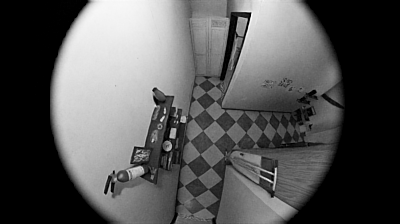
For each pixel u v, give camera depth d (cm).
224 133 179.8
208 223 57.5
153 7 30.3
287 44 37.2
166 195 67.1
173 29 72.3
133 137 39.6
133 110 41.0
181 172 140.7
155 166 41.6
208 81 266.1
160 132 54.5
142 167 36.2
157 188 53.1
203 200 100.1
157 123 58.2
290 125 153.4
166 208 55.4
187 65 159.3
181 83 134.2
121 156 27.2
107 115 22.9
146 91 52.8
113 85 25.5
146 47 42.8
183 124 120.4
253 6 28.8
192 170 142.5
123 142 31.0
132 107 40.1
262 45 52.7
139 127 46.2
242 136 170.1
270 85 98.9
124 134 32.7
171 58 85.4
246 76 97.7
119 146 27.7
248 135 168.8
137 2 16.8
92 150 12.0
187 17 106.1
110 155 20.5
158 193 51.8
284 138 140.7
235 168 103.5
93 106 15.7
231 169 109.7
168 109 63.7
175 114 92.3
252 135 166.9
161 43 59.0
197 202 97.7
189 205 93.2
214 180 126.1
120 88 30.1
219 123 193.5
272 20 27.1
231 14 83.8
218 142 170.8
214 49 175.9
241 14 53.4
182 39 107.9
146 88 52.4
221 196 97.9
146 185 39.7
